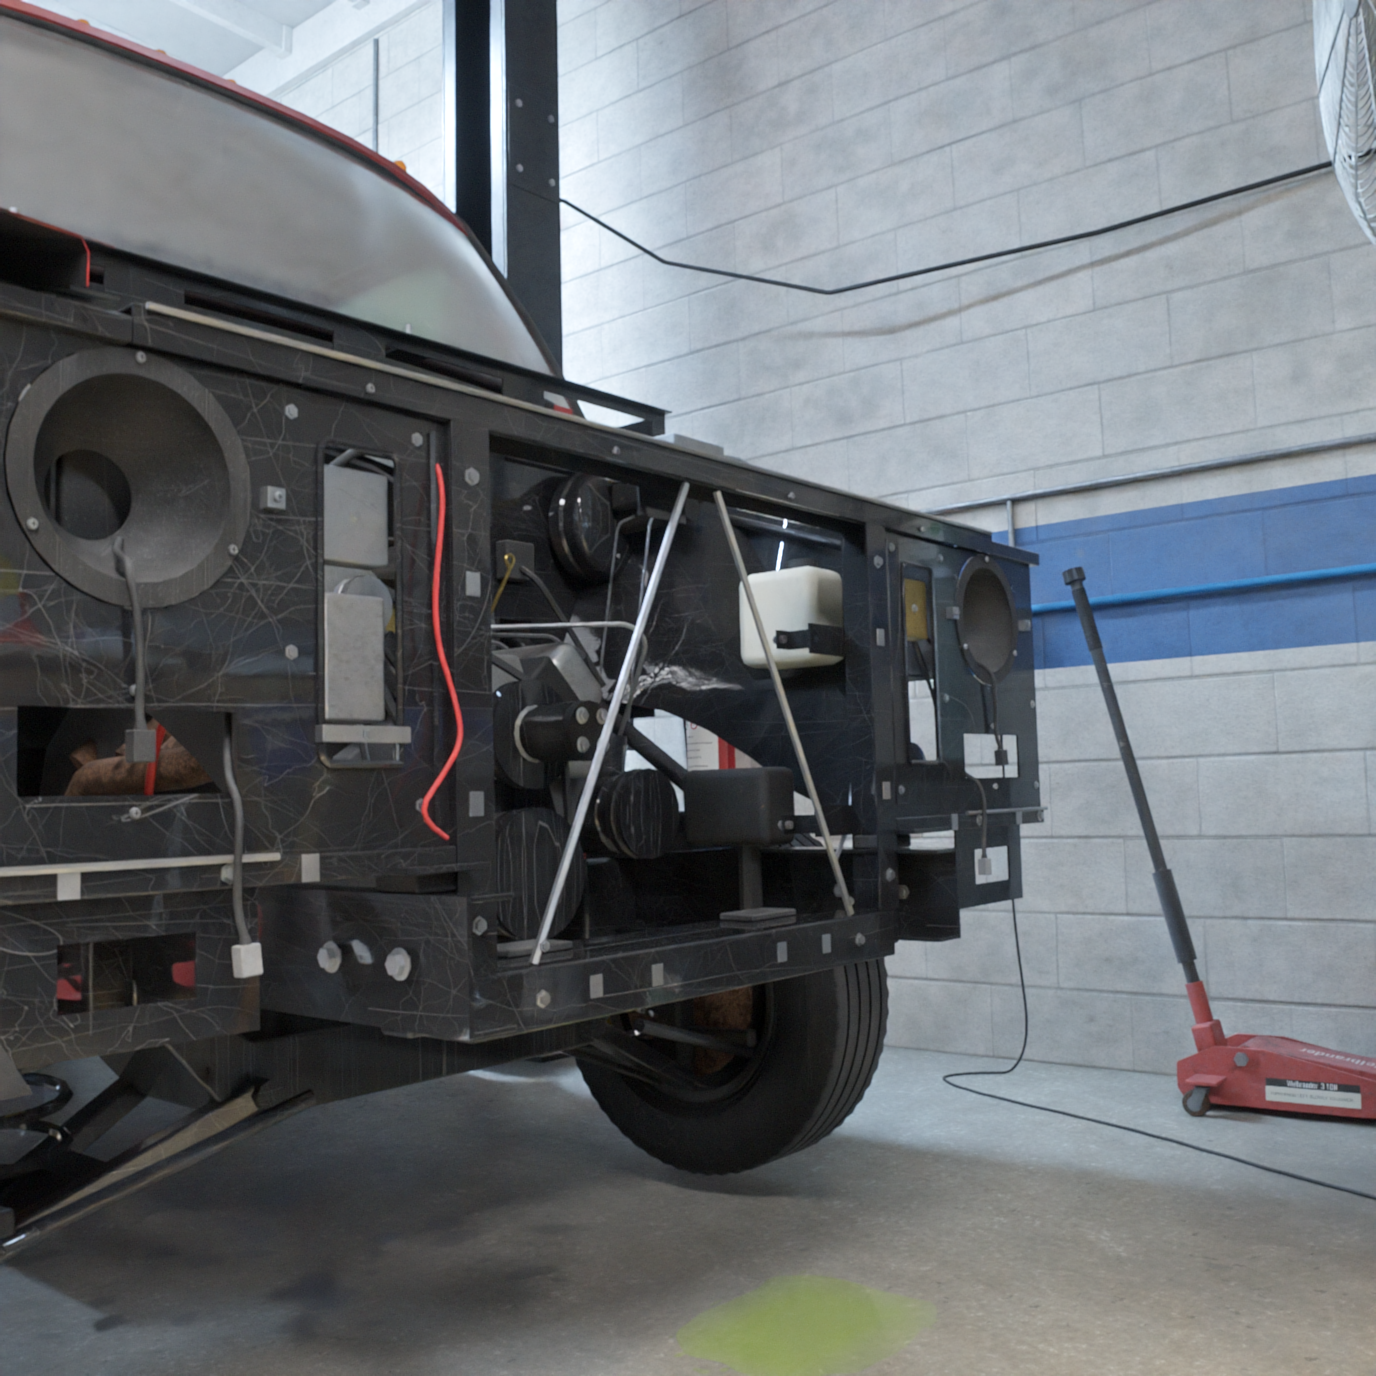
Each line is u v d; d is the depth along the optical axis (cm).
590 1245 227.7
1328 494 324.1
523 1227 238.2
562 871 144.4
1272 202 334.9
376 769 127.1
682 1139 253.1
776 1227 234.6
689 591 247.3
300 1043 177.5
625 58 482.1
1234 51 342.0
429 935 126.9
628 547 258.6
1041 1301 195.9
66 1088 163.1
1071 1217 233.9
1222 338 342.0
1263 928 329.8
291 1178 272.1
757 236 440.1
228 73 648.6
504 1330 191.3
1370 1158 260.7
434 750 132.2
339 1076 181.8
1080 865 361.1
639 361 471.3
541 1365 178.9
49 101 275.3
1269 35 336.3
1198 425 345.3
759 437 436.3
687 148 461.2
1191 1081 298.7
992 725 222.1
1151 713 350.4
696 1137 250.9
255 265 358.4
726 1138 246.6
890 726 196.0
